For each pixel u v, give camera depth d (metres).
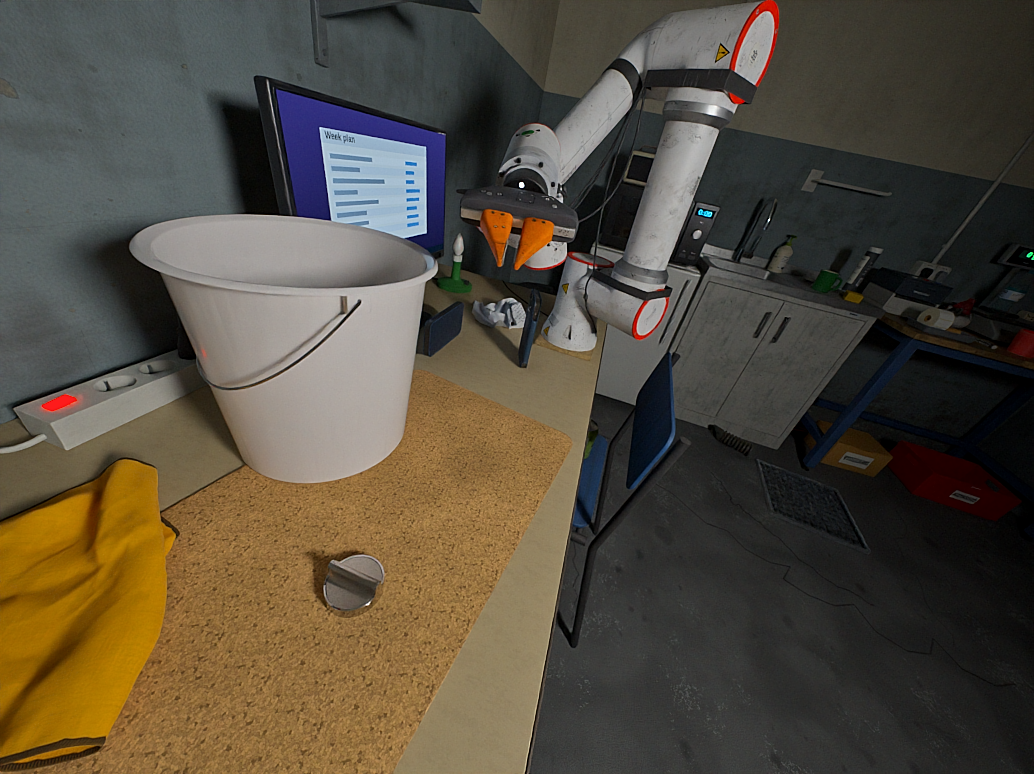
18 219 0.402
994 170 1.723
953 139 1.712
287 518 0.401
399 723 0.279
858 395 1.763
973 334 1.766
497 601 0.373
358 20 0.744
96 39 0.416
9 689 0.248
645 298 0.715
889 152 1.790
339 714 0.277
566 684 0.946
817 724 0.980
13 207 0.396
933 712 1.063
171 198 0.531
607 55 1.905
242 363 0.335
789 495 1.777
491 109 1.472
